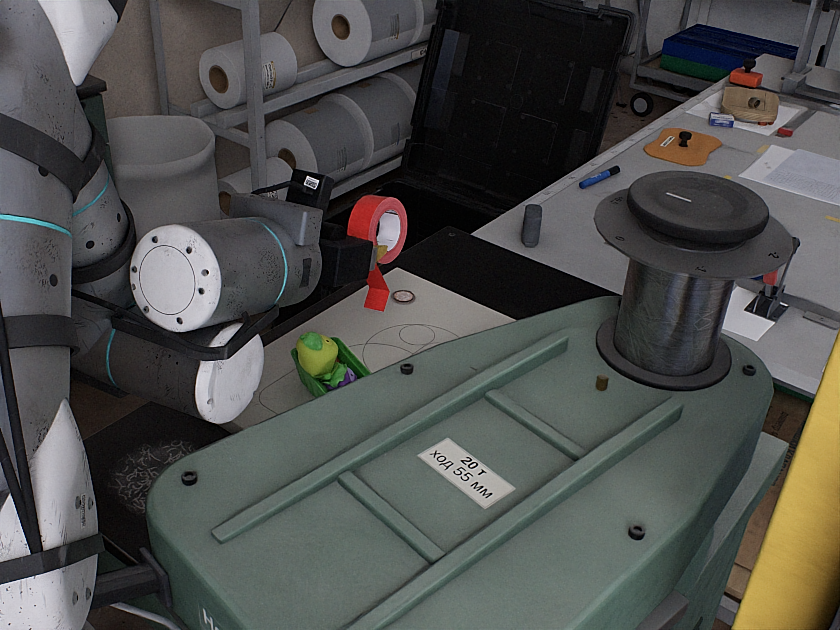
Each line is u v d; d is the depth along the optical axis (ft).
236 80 9.326
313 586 2.419
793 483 1.970
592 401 3.124
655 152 7.322
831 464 1.895
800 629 2.123
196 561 2.473
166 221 8.794
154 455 3.947
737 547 4.916
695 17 16.285
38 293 1.896
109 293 2.788
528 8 9.619
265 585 2.415
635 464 2.873
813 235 6.296
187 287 2.691
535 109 9.825
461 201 10.177
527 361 3.203
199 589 2.469
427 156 10.629
